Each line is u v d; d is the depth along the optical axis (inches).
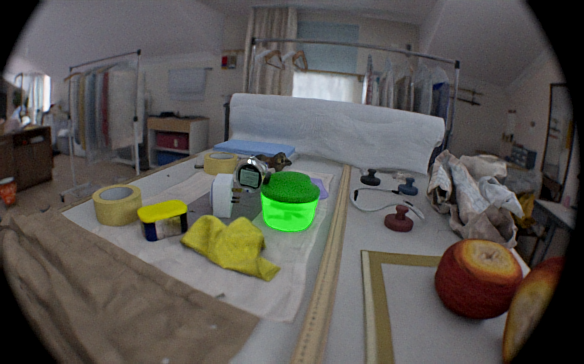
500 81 88.70
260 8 110.13
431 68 102.85
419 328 10.64
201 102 143.73
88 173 128.91
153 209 17.53
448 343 9.19
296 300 13.09
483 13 57.05
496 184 16.54
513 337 6.53
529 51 59.96
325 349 9.85
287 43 110.29
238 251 16.34
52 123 163.86
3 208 67.77
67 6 77.45
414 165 37.97
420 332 10.35
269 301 12.87
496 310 9.09
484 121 103.91
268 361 9.07
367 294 13.47
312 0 97.97
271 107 42.39
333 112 39.94
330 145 41.44
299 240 19.41
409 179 31.26
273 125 42.92
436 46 86.26
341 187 31.05
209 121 145.17
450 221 21.94
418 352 9.07
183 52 132.56
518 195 64.01
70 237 14.52
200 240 17.38
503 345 7.09
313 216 23.63
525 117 78.24
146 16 96.78
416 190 30.96
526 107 76.88
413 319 11.36
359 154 40.39
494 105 99.93
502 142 100.81
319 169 39.50
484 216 16.67
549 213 40.60
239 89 135.82
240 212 23.11
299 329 11.09
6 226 12.05
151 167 143.34
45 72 160.63
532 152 69.89
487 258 11.84
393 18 102.92
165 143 136.70
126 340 8.42
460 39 75.82
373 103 119.38
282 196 19.42
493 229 16.33
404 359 8.81
